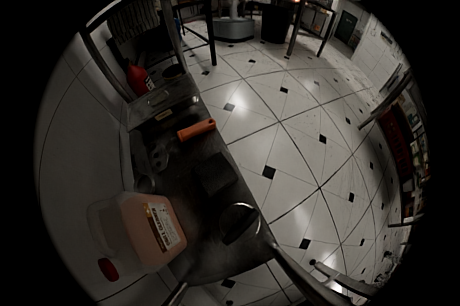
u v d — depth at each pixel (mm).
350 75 1053
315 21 1371
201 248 306
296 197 568
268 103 755
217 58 956
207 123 401
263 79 839
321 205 546
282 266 207
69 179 107
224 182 300
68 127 117
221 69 885
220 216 332
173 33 301
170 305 124
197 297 293
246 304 357
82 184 153
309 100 779
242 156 641
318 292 72
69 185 102
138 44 847
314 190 575
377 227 420
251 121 708
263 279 426
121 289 79
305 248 473
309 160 630
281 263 219
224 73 864
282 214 544
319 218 523
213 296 381
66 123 106
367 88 1016
